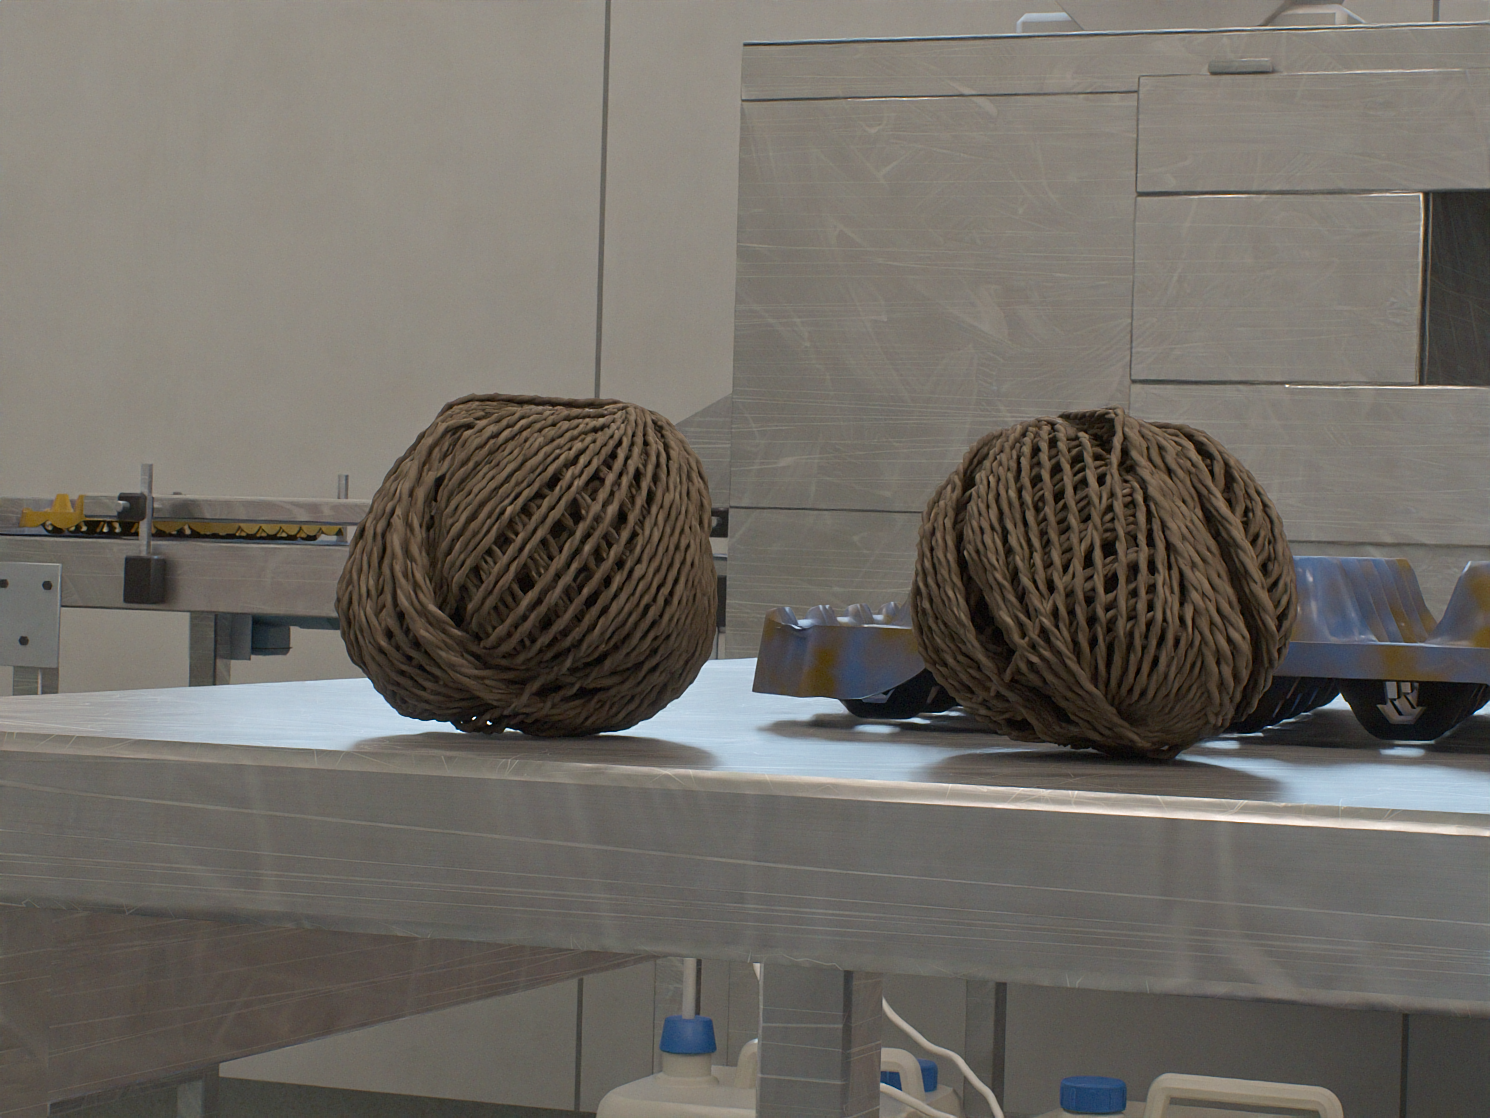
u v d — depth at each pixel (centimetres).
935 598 84.4
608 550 85.2
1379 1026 459.6
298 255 520.1
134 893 81.9
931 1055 482.7
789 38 491.0
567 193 503.7
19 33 538.3
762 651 97.9
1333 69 342.5
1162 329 347.2
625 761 79.2
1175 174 346.7
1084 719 83.6
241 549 409.2
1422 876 70.7
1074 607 82.6
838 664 95.4
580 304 502.9
